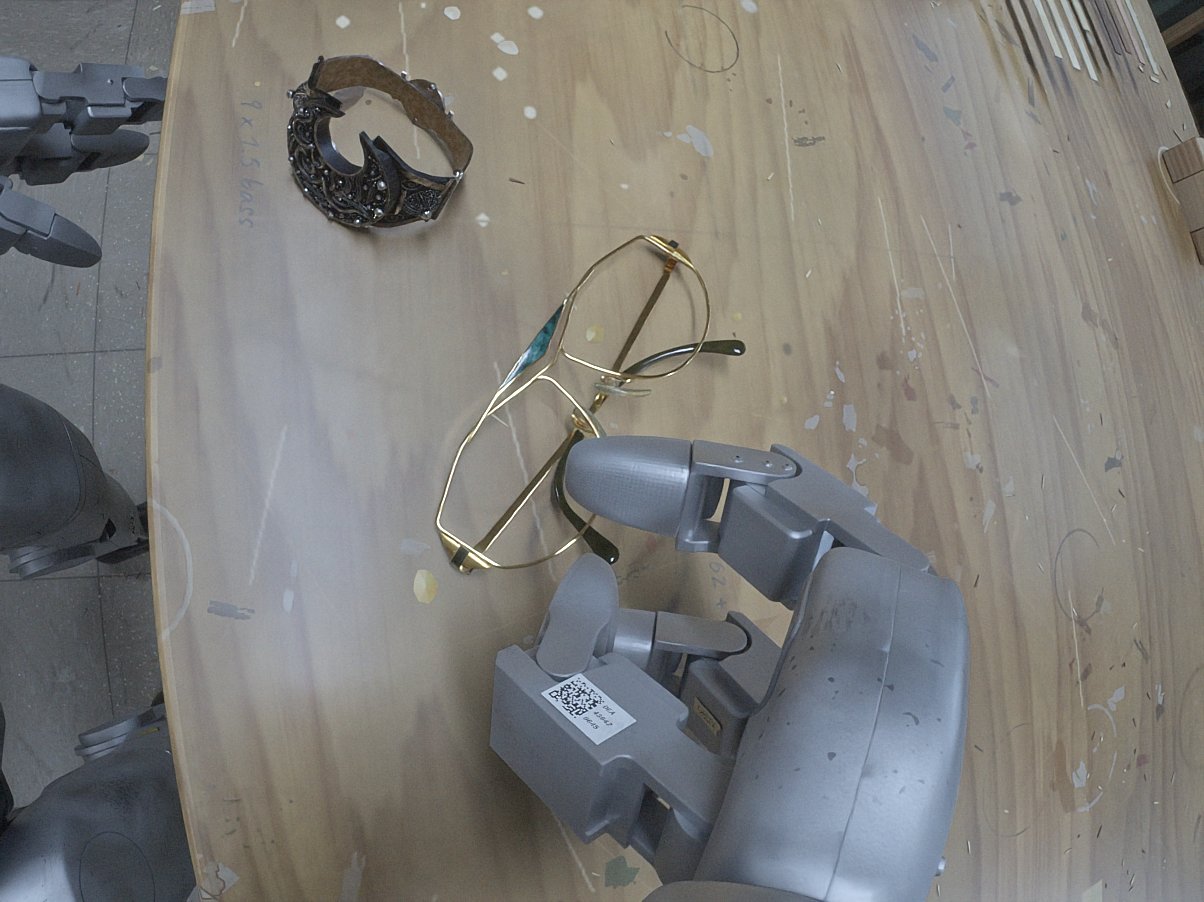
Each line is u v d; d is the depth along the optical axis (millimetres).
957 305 356
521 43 289
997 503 343
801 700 119
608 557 242
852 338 325
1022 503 351
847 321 325
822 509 169
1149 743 371
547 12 297
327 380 240
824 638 128
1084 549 366
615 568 265
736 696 193
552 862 238
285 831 209
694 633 211
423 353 253
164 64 979
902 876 97
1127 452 398
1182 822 377
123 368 902
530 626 251
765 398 301
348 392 242
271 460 229
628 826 136
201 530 217
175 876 323
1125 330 420
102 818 292
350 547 233
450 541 237
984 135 395
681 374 289
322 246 246
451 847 227
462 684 239
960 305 357
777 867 98
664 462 186
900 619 130
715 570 280
